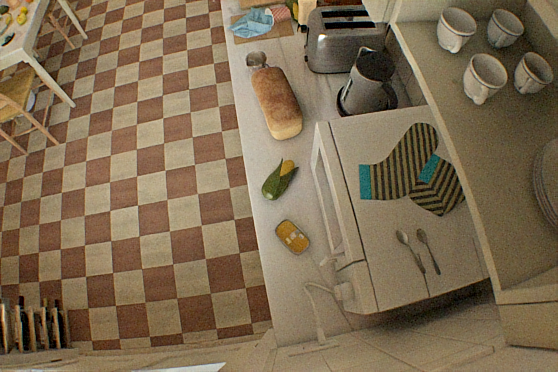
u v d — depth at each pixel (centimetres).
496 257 35.7
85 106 222.0
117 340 164.2
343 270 76.3
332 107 108.6
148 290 174.9
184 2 258.3
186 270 179.0
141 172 201.1
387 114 76.8
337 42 98.1
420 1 45.5
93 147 209.0
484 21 50.4
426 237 65.4
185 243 184.5
